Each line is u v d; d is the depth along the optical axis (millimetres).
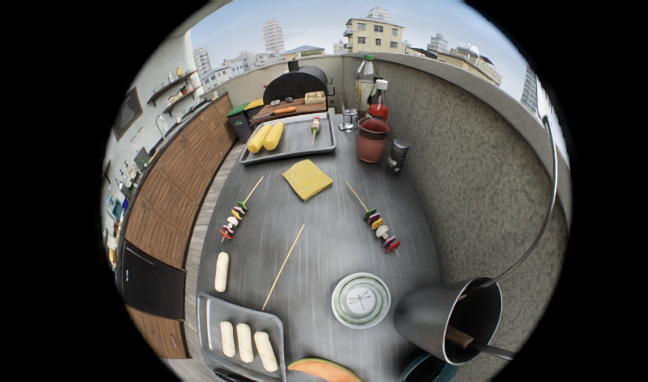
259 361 128
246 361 111
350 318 185
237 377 80
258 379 87
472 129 153
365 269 241
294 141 464
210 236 276
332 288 224
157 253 520
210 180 1475
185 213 985
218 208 323
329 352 156
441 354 54
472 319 92
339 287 208
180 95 780
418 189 375
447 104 194
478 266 154
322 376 118
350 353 154
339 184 352
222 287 198
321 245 270
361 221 295
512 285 68
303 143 453
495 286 76
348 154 416
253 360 127
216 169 1592
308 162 382
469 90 114
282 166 398
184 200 982
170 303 448
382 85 279
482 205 158
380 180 356
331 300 194
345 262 250
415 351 139
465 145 181
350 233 282
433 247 253
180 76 591
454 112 183
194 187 1138
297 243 272
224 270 219
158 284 404
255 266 244
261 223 298
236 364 105
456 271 210
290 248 267
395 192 334
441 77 161
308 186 335
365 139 333
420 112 297
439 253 278
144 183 432
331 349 160
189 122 908
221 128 1531
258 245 269
